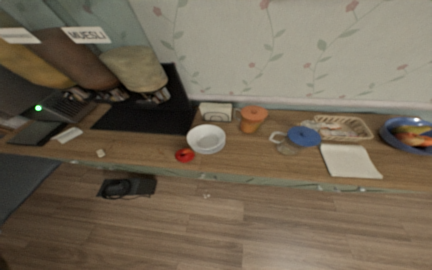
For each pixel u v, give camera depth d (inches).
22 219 44.34
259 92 25.45
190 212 43.89
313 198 45.23
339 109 27.74
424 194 44.80
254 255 36.76
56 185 51.26
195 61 20.60
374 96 23.56
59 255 38.22
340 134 23.34
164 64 18.23
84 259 37.49
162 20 15.90
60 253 38.50
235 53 18.78
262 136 24.47
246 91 25.55
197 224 41.74
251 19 14.95
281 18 14.60
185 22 15.86
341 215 41.89
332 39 15.99
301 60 18.78
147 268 35.89
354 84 21.63
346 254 36.24
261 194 46.61
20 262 37.57
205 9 14.53
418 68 18.20
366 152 21.19
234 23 15.46
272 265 35.40
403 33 14.76
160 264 36.29
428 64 17.58
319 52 17.53
